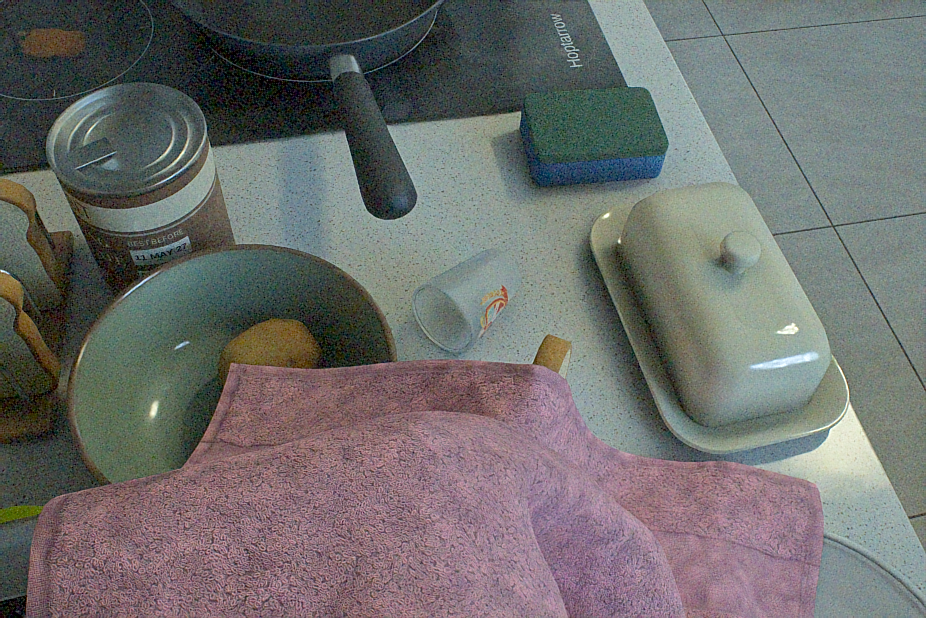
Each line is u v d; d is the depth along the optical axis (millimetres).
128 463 481
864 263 1771
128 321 505
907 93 2070
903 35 2194
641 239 564
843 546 480
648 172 650
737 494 488
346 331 528
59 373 540
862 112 2024
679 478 502
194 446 510
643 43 746
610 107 653
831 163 1926
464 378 448
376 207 523
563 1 765
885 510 517
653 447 534
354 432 327
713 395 512
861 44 2165
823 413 538
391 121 673
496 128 680
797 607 467
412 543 294
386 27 726
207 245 544
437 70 707
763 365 501
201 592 285
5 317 456
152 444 503
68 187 485
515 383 431
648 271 559
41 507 446
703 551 468
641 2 777
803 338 510
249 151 655
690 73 2071
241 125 663
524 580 305
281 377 489
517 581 302
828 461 533
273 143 661
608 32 752
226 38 652
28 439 514
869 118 2014
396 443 318
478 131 678
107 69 692
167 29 722
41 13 727
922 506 1479
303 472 311
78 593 283
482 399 432
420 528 297
